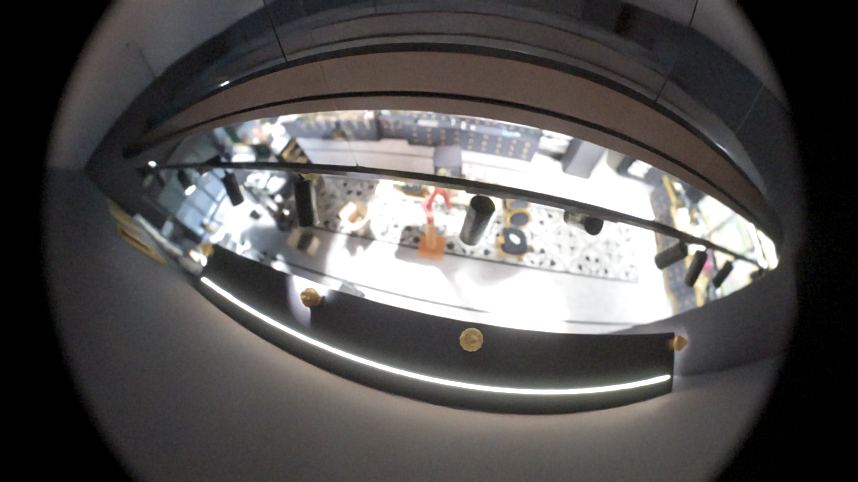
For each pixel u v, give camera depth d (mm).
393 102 783
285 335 1070
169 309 505
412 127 5543
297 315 1132
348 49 678
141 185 2602
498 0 2076
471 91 676
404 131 5941
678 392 536
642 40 1611
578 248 4305
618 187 5099
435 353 1017
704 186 529
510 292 3990
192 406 180
